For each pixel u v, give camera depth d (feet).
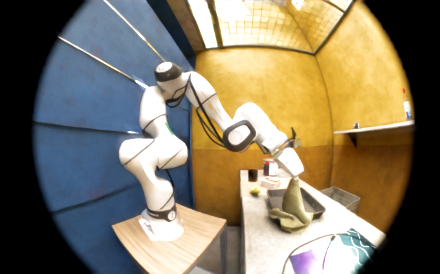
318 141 3.884
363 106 1.838
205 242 0.959
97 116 0.975
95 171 0.892
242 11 5.220
